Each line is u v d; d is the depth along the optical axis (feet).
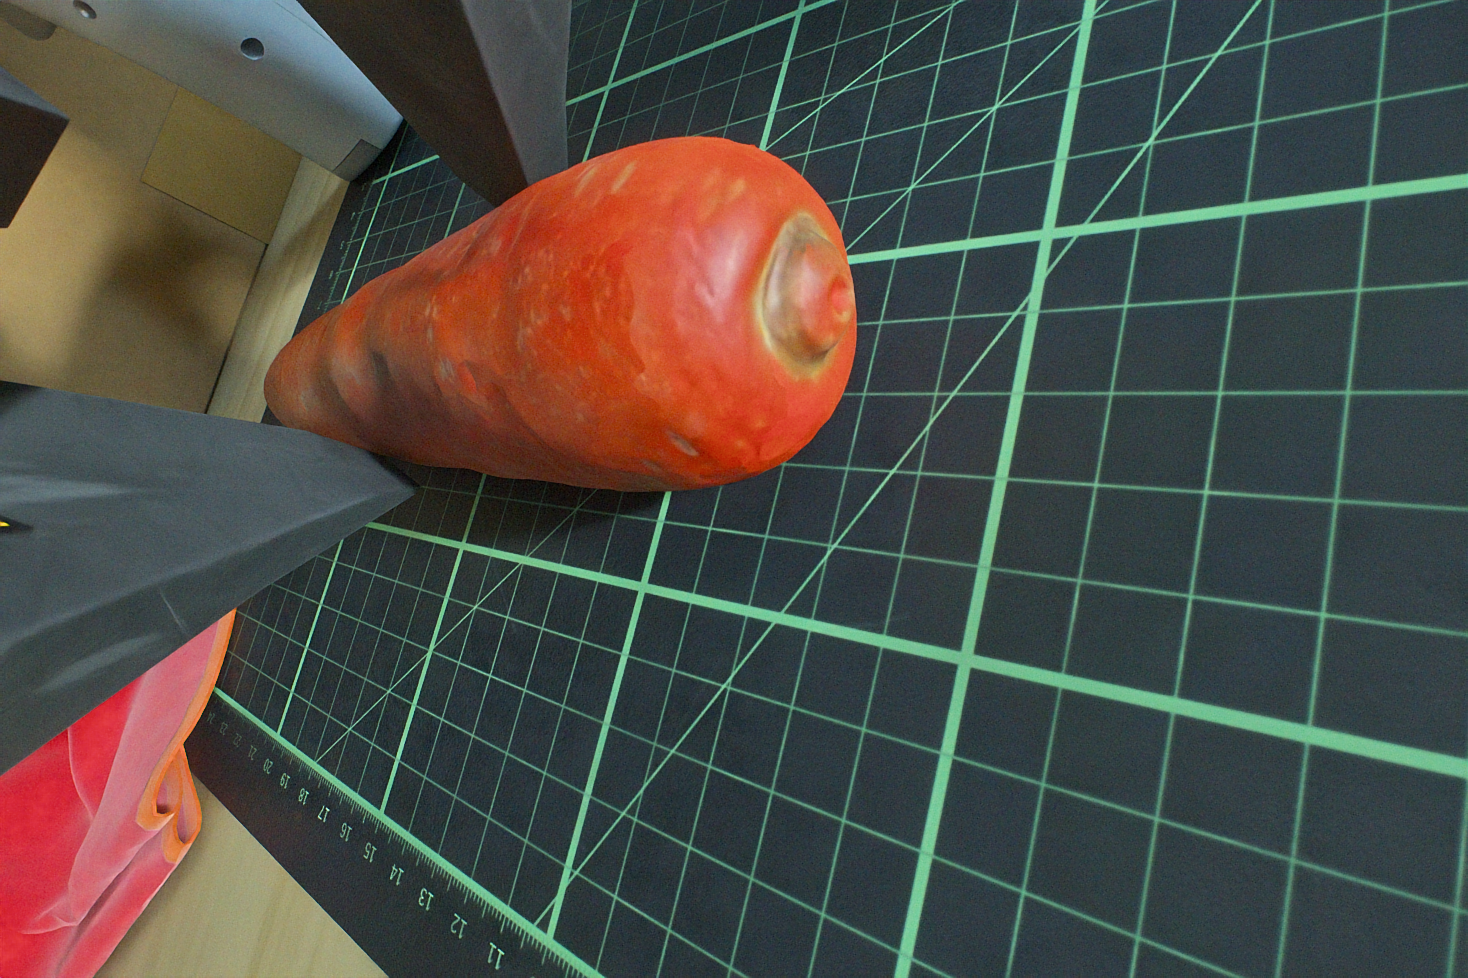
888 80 0.377
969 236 0.323
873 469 0.318
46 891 0.700
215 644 0.664
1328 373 0.230
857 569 0.309
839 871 0.277
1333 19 0.258
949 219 0.331
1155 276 0.270
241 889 0.550
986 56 0.345
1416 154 0.232
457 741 0.432
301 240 0.894
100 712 0.741
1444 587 0.200
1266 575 0.225
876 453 0.320
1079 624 0.253
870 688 0.291
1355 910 0.192
